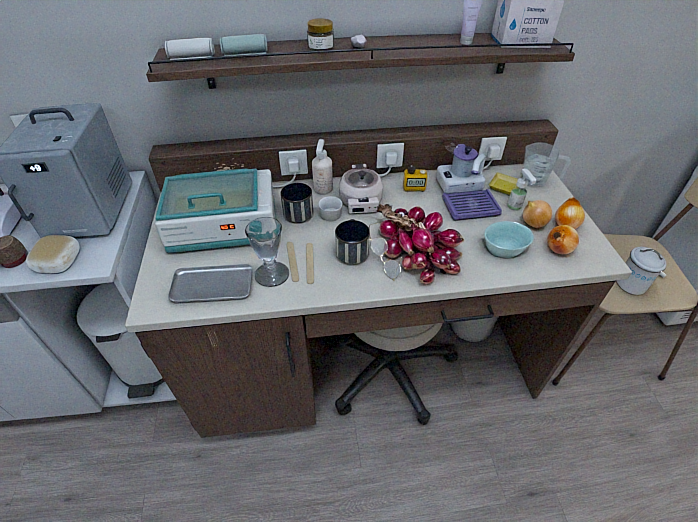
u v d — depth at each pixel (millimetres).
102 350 1424
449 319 1110
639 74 1366
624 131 1524
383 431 1598
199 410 1346
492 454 1536
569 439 1570
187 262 1145
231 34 1129
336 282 1098
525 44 1087
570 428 1600
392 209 1300
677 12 1229
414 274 1118
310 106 1307
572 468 1497
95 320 1357
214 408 1348
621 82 1380
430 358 1815
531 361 1668
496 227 1193
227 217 1100
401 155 1373
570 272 1124
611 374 1756
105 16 1051
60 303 1348
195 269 1115
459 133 1369
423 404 1581
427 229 1147
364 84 1280
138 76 1170
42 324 1241
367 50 1050
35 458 1506
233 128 1323
